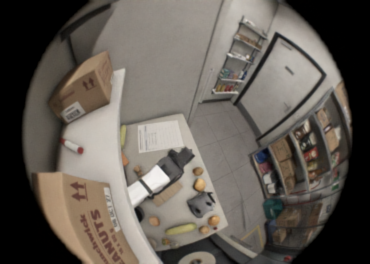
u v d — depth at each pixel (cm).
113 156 17.1
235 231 102.4
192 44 36.4
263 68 128.8
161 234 38.0
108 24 12.8
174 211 46.8
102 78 17.7
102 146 17.5
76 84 11.7
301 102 79.1
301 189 80.9
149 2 11.5
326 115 29.3
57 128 13.9
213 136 181.4
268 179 128.5
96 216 6.7
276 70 105.5
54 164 10.0
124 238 9.1
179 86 59.4
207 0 14.0
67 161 12.8
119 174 15.8
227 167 157.1
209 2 15.1
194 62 46.7
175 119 76.1
